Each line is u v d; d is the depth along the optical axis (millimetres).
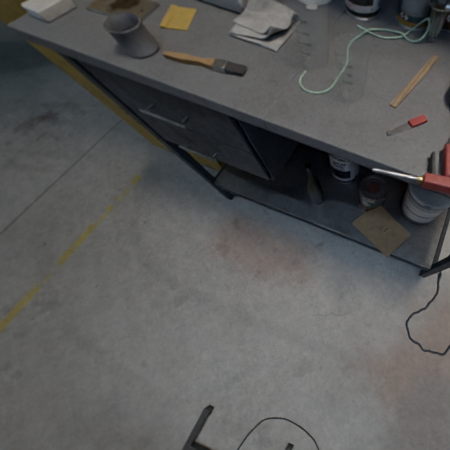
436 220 1191
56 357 1049
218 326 1135
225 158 803
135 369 1052
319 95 493
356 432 1023
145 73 483
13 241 1213
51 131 1460
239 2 543
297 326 1158
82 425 972
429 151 459
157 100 613
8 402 983
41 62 1654
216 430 994
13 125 1458
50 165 1378
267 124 470
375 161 445
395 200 1216
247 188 1185
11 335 1067
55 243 1223
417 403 1076
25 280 1152
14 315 1096
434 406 1076
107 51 498
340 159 1031
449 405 1081
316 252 1297
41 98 1544
